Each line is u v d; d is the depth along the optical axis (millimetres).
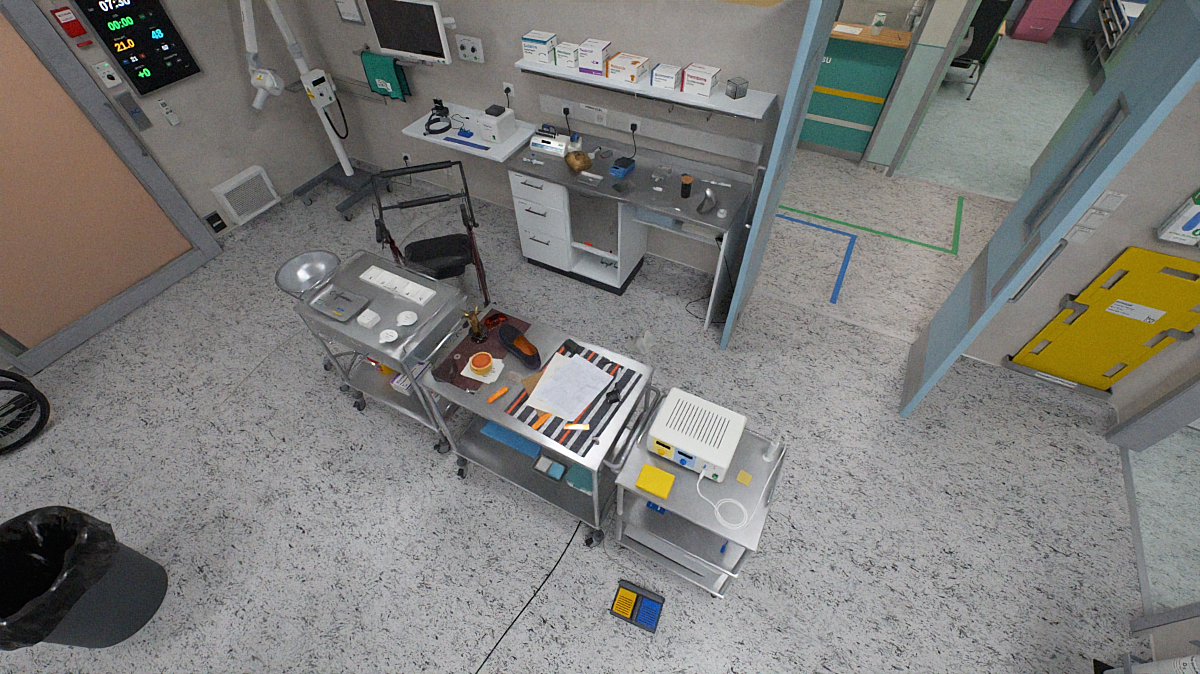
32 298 3259
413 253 3333
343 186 4597
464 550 2589
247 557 2588
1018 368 3050
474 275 3957
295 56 3794
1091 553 2518
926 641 2286
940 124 5367
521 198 3490
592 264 3822
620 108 3198
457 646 2310
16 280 3163
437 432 2778
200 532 2677
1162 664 1941
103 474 2908
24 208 3082
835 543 2574
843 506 2698
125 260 3631
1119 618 2330
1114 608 2357
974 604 2380
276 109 4238
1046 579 2444
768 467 1959
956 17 3743
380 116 4366
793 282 3833
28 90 2926
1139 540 2552
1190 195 2169
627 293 3791
